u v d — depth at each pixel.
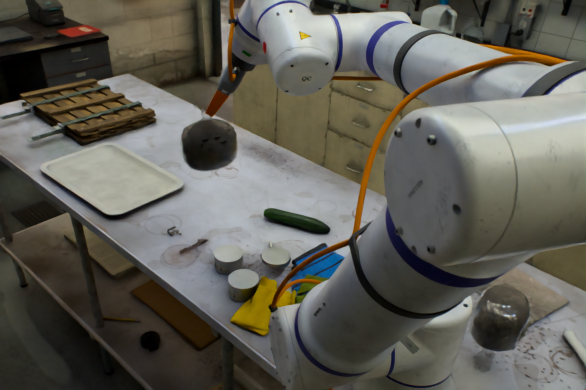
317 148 3.292
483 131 0.396
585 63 0.548
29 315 2.463
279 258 1.407
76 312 2.113
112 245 1.538
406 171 0.453
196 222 1.603
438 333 0.937
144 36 4.357
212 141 1.234
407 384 1.022
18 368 2.228
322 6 3.644
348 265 0.662
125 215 1.619
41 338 2.357
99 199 1.676
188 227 1.581
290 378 0.919
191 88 4.664
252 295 1.336
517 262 0.471
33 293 2.576
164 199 1.696
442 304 0.571
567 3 2.669
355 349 0.770
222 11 6.641
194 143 1.231
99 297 2.184
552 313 1.349
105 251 2.376
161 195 1.675
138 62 4.422
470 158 0.383
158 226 1.580
